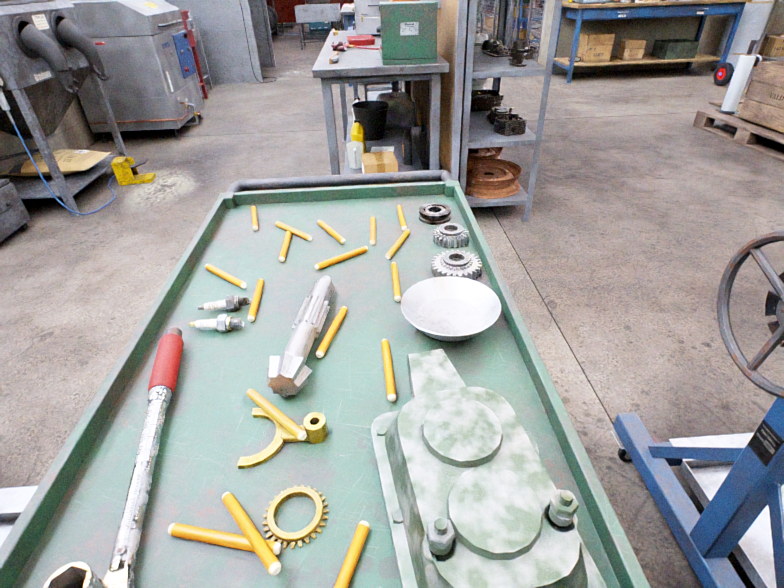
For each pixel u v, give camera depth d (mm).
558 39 6559
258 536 373
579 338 1949
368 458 453
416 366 494
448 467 377
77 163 3295
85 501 424
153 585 364
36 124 2787
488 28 10157
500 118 2730
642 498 1358
